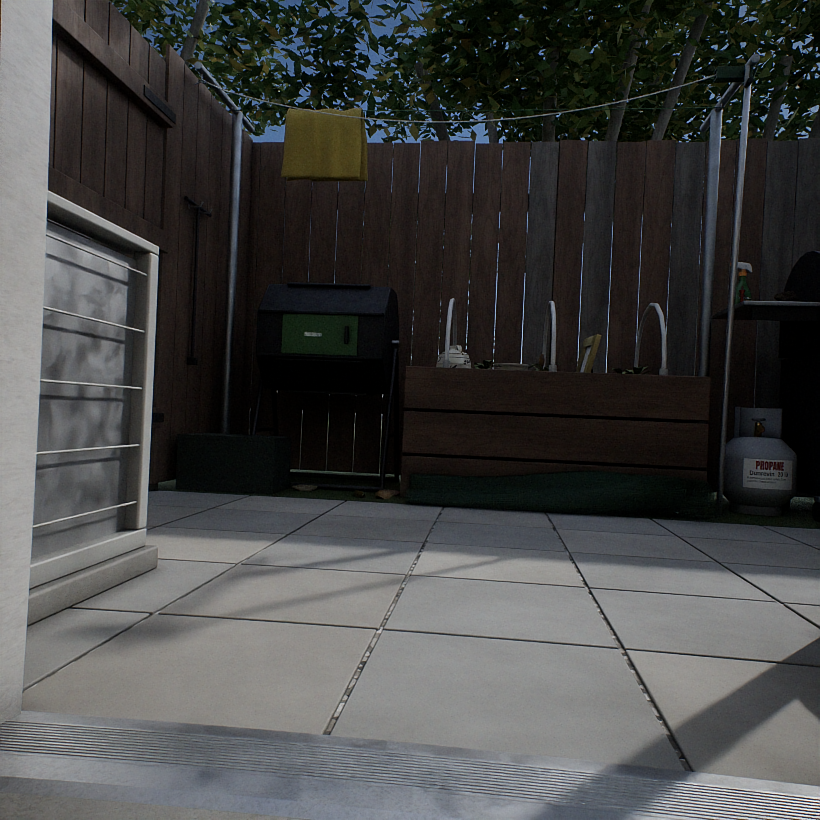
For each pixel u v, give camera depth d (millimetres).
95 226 1331
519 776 725
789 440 3202
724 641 1229
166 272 2960
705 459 2904
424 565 1716
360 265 3847
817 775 776
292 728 821
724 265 3647
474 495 2806
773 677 1067
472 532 2228
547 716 885
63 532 1312
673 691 988
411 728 834
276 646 1096
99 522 1429
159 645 1082
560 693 960
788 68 10200
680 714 913
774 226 3624
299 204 3887
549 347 3736
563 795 696
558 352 3730
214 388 3513
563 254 3733
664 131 7578
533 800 684
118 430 1485
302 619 1239
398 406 3593
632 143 3703
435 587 1505
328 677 979
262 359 3309
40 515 1244
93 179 2423
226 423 3433
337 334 3247
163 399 2978
